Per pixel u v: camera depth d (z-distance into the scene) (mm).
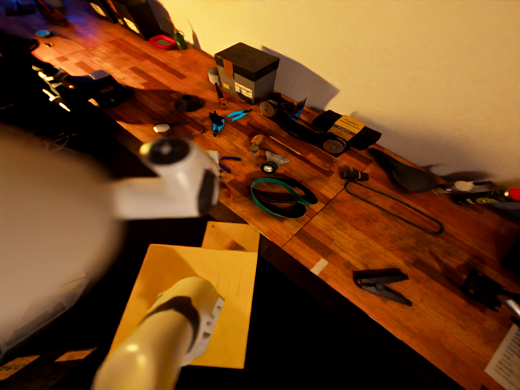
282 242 484
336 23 438
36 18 904
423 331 412
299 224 507
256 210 519
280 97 681
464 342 407
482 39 321
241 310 415
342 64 511
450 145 510
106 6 847
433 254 488
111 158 1468
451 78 391
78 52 800
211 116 598
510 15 285
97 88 612
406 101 486
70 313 1018
